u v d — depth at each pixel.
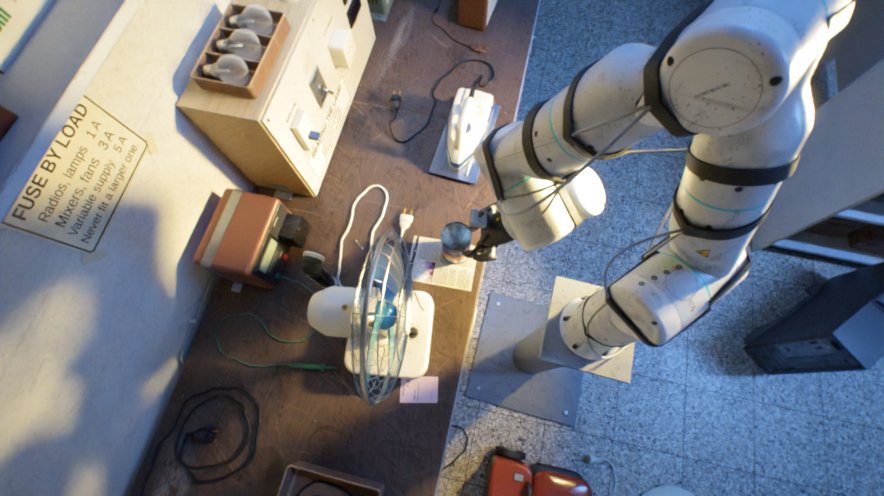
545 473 1.504
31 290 0.625
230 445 0.915
